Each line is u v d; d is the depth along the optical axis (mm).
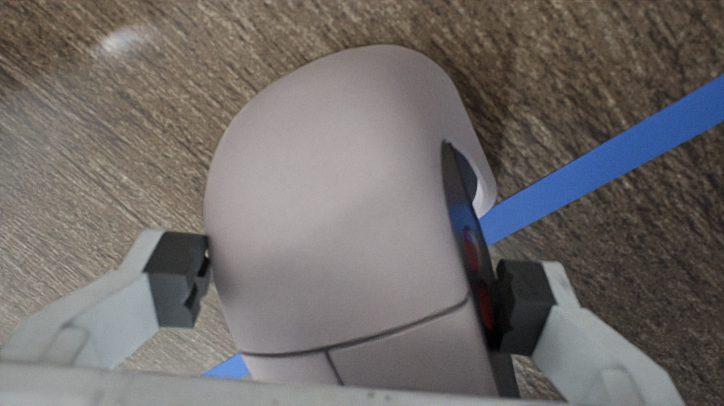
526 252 187
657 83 144
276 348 119
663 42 138
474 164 153
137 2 158
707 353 200
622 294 190
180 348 263
